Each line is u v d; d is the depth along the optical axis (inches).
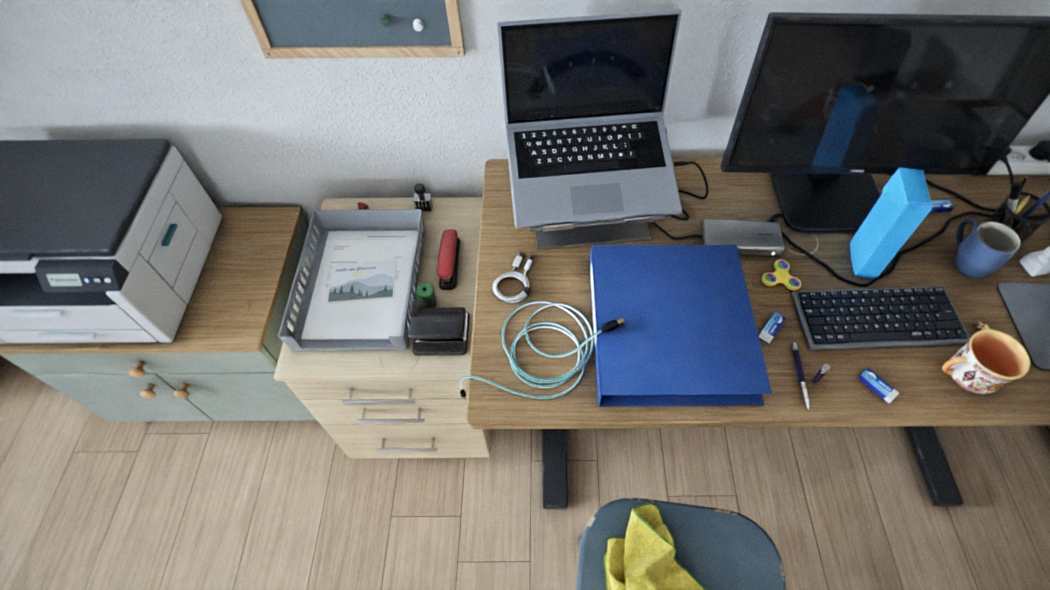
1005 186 52.14
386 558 62.24
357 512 64.88
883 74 40.02
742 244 47.20
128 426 70.57
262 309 53.66
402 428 58.34
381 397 52.24
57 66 48.02
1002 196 51.47
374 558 62.25
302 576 61.31
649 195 46.05
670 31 42.63
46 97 50.49
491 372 42.16
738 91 50.41
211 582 61.03
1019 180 52.54
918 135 43.98
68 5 43.79
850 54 38.87
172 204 51.62
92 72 48.50
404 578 61.16
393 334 49.96
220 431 70.17
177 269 52.25
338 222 56.12
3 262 45.10
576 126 47.99
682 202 51.24
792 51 38.68
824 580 60.88
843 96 41.34
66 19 44.69
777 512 64.68
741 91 50.41
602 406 40.63
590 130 47.83
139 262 47.38
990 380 38.95
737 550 46.06
